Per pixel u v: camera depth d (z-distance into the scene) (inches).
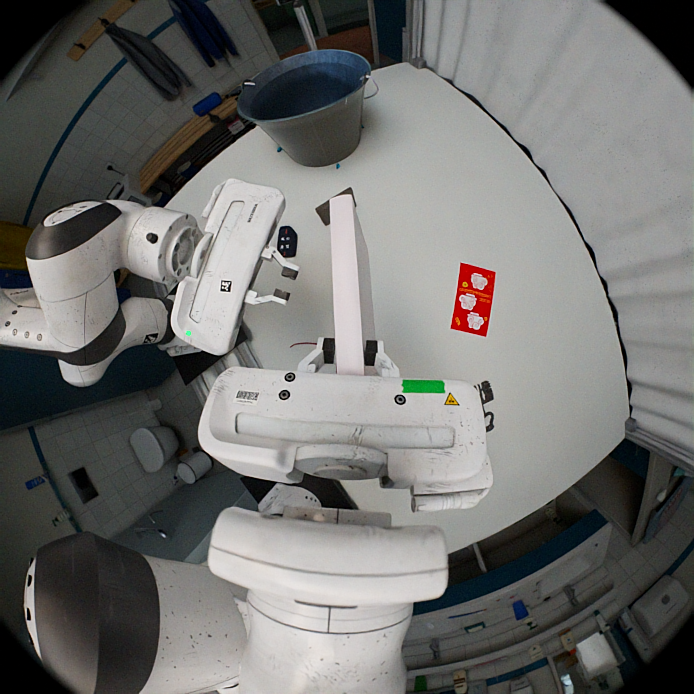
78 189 30.91
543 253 17.80
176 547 23.95
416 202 19.74
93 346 6.33
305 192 21.45
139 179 46.59
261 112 15.13
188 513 37.58
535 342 19.01
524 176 16.93
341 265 7.98
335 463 4.71
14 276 18.05
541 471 19.81
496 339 19.81
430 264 20.24
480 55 9.46
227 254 8.39
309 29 8.82
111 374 34.64
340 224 8.10
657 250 7.22
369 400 5.83
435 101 17.31
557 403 18.96
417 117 18.17
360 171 20.25
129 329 13.57
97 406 49.16
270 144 21.42
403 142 19.00
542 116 10.69
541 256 17.90
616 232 11.44
